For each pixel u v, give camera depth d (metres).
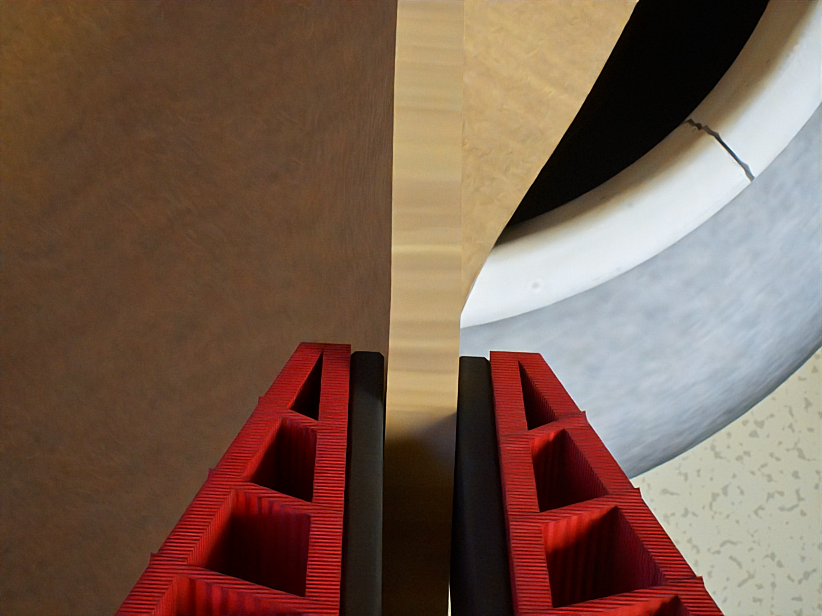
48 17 0.155
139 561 0.165
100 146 0.156
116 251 0.158
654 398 0.306
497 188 0.253
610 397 0.302
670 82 0.405
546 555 0.108
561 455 0.119
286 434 0.118
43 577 0.170
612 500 0.110
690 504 0.423
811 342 0.322
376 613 0.101
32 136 0.159
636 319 0.293
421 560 0.121
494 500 0.112
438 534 0.121
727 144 0.254
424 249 0.123
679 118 0.403
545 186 0.409
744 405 0.325
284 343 0.151
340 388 0.122
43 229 0.161
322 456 0.114
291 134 0.145
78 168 0.158
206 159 0.151
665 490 0.424
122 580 0.166
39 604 0.171
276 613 0.099
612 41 0.264
